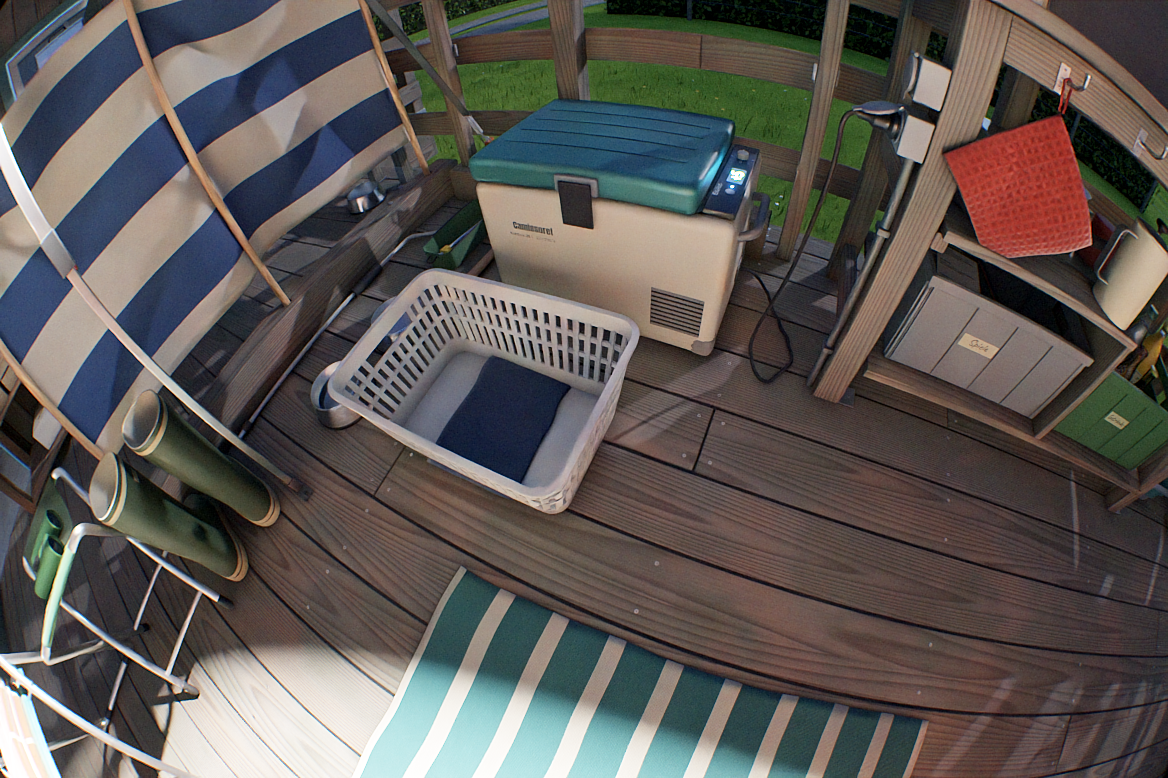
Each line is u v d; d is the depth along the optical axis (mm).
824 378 794
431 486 787
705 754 495
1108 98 157
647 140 707
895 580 617
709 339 856
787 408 838
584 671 587
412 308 1043
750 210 865
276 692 537
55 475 341
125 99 340
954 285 516
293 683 553
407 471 807
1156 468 396
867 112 400
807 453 778
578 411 855
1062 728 317
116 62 268
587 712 549
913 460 744
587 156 681
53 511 300
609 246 767
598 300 900
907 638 553
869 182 788
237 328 1117
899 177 455
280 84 730
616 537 718
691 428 828
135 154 427
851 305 659
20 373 268
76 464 832
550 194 728
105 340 514
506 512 753
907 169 437
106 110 316
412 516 753
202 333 736
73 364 430
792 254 1111
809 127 776
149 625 561
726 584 657
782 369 882
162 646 539
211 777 379
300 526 740
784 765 464
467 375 922
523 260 894
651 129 738
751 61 827
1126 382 382
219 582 655
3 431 578
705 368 906
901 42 507
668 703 549
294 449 846
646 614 639
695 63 892
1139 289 266
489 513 753
